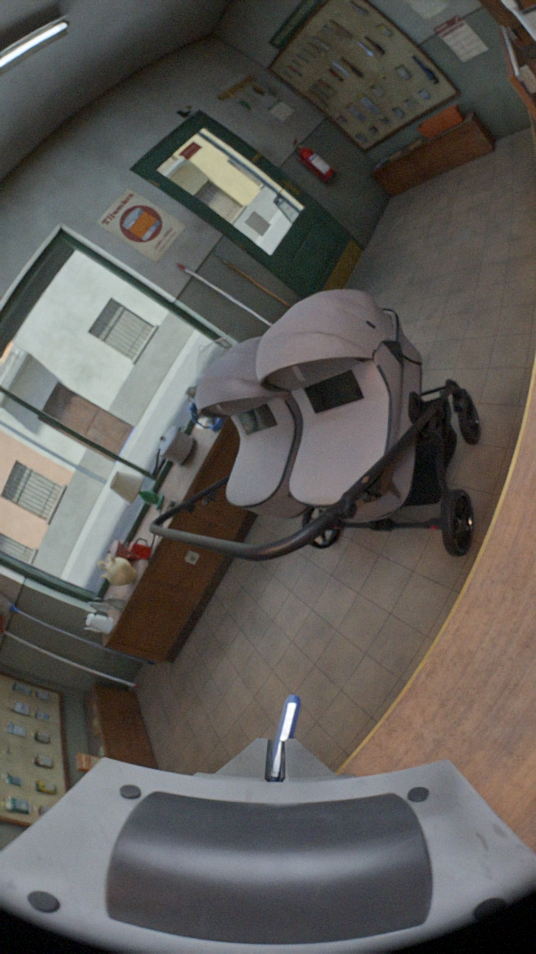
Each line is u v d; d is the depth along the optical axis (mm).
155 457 2309
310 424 1096
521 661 200
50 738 1412
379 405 884
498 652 224
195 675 1831
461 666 245
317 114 2766
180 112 2156
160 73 2009
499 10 714
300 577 1685
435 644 288
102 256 2183
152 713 1890
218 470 2164
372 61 1893
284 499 1140
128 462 2399
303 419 1142
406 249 2473
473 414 1221
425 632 1009
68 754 1377
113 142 1972
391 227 2887
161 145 2154
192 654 1984
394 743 237
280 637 1540
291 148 2657
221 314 2503
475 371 1430
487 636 244
